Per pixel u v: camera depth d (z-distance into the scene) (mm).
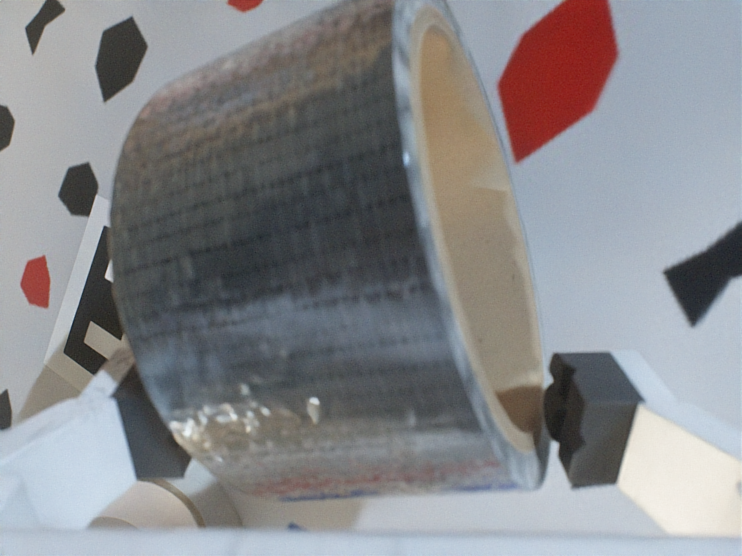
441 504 153
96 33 222
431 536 52
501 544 51
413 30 76
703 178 129
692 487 78
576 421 88
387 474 78
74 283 222
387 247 61
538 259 144
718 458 73
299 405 72
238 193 70
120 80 215
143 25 210
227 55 90
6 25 248
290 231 66
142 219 77
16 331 237
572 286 140
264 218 67
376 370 65
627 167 136
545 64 145
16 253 239
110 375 90
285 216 66
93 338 216
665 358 131
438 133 131
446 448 70
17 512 67
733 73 127
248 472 85
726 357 125
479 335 135
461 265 143
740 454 72
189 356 75
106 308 213
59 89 231
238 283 69
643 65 135
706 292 128
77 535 52
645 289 133
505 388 119
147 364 78
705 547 51
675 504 81
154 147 80
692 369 128
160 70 206
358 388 67
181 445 91
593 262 138
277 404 73
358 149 62
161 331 76
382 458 75
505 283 137
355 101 64
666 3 133
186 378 76
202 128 76
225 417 77
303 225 65
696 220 129
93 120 221
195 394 77
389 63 63
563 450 94
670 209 131
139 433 88
